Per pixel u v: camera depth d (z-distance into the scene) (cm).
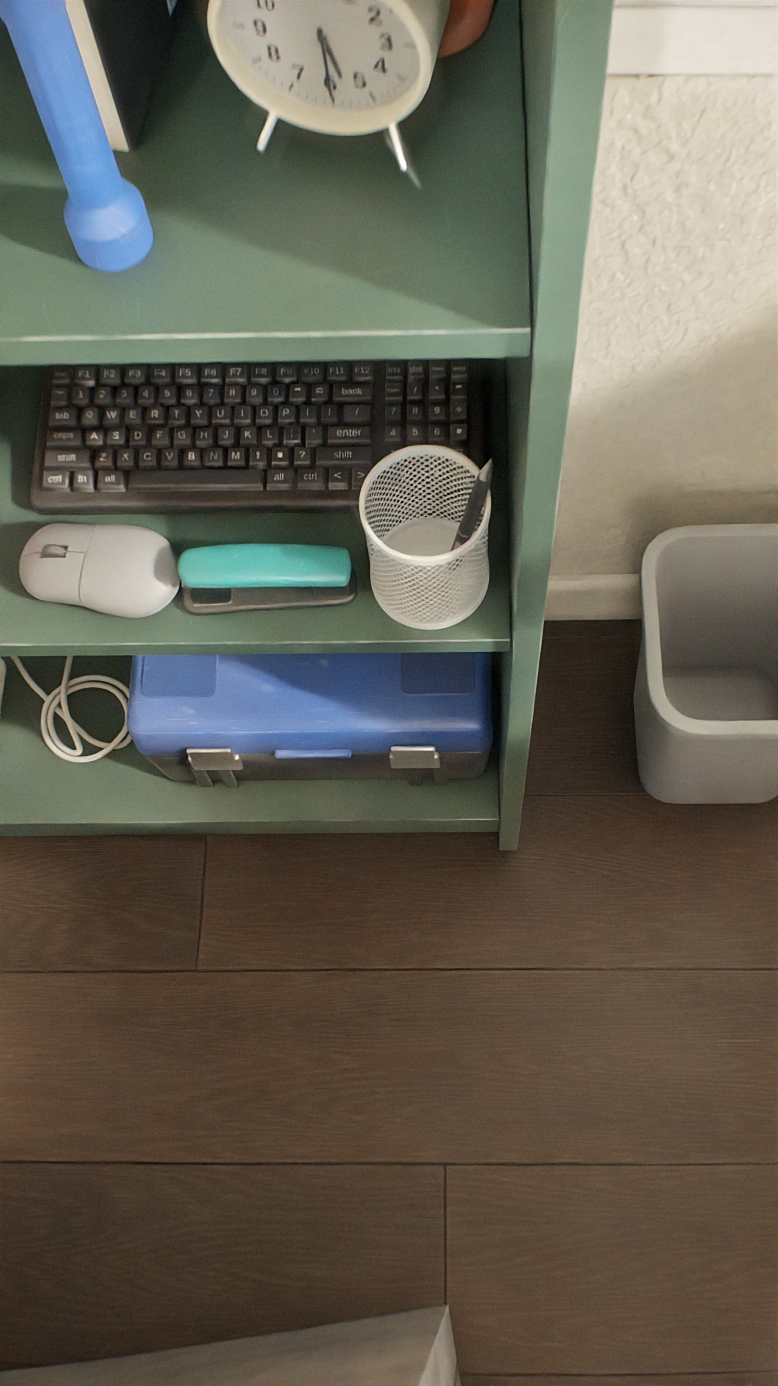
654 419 109.0
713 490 119.4
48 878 132.9
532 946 128.5
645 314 96.6
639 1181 120.0
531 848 132.3
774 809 133.0
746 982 126.5
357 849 132.9
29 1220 120.4
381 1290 117.2
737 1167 120.1
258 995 127.6
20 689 131.1
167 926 130.5
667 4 70.4
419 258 58.3
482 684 113.6
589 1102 122.8
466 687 113.1
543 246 51.0
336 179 60.2
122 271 58.6
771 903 129.4
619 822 133.0
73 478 90.5
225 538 89.9
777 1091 122.6
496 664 130.4
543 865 131.6
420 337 57.1
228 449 90.2
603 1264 117.4
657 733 116.9
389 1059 124.9
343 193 59.9
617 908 129.7
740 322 97.4
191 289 58.1
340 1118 123.0
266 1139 122.5
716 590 123.3
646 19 71.4
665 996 126.3
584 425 109.8
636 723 134.3
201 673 114.5
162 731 113.4
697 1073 123.5
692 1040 124.6
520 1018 125.9
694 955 127.7
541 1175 120.5
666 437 111.4
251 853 133.1
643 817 133.2
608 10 40.9
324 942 129.4
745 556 117.7
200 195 60.1
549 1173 120.5
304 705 113.2
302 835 133.7
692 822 132.8
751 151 81.8
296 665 114.7
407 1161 121.3
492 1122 122.4
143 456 90.2
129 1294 117.7
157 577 85.6
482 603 87.4
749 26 71.6
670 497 120.5
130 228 56.9
